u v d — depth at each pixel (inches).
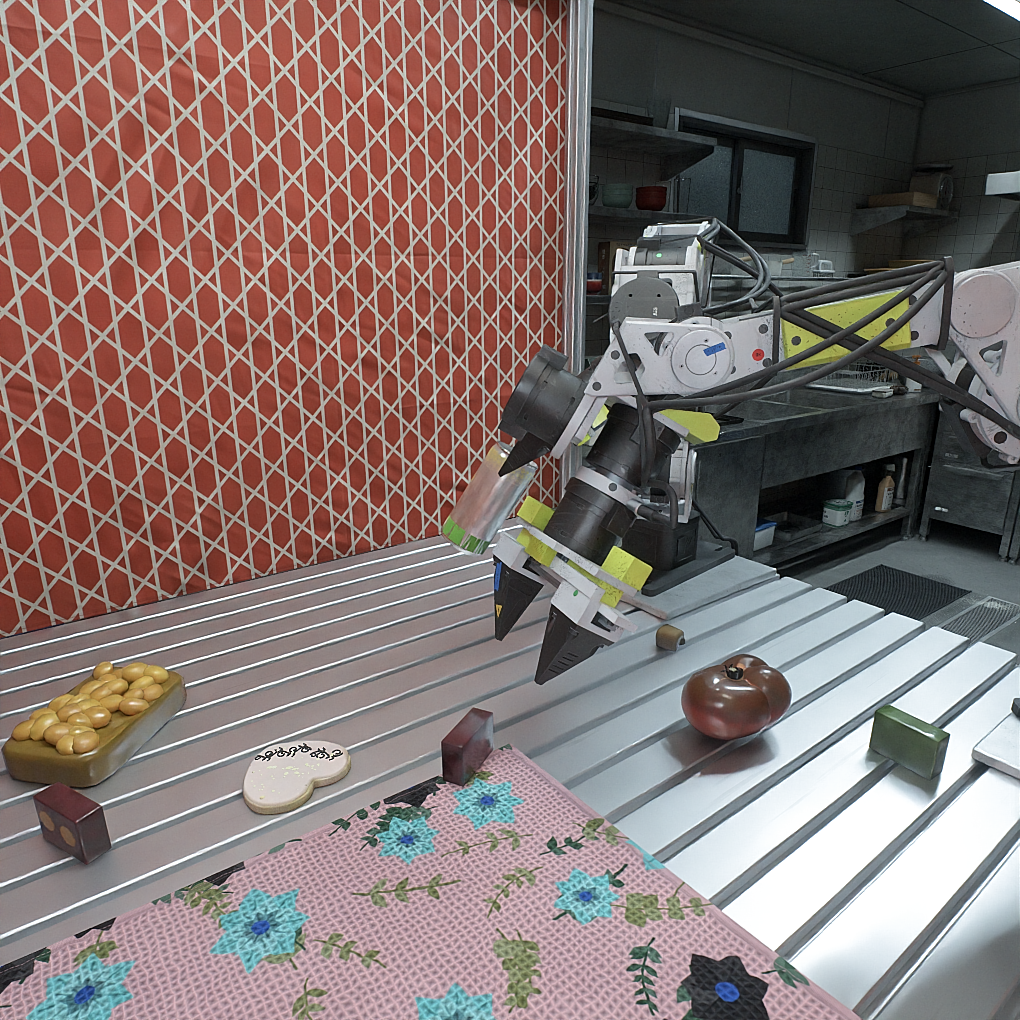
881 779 22.79
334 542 41.75
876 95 145.08
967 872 18.98
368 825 20.82
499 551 24.80
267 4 32.78
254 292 35.65
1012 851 19.74
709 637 32.27
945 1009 15.28
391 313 40.42
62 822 19.38
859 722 26.37
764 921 17.62
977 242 151.55
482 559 41.85
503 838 20.30
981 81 143.36
